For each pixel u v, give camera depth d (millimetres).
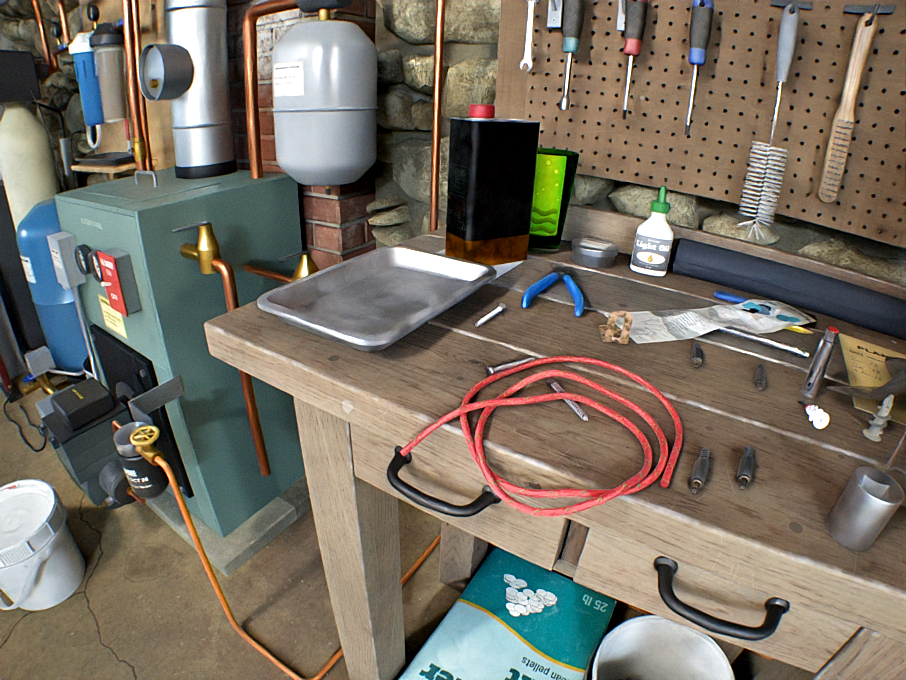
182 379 965
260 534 1207
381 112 1028
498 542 466
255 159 1022
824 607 243
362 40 782
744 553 262
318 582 1147
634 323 520
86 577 1053
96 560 1105
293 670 933
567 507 282
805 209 655
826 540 252
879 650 289
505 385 402
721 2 594
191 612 1025
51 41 1791
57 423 960
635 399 390
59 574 959
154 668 881
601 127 777
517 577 1076
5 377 1680
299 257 1167
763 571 259
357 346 435
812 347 491
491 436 343
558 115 806
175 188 945
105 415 1004
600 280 637
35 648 863
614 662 871
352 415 404
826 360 377
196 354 982
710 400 391
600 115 770
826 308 569
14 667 822
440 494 482
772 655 345
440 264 612
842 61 541
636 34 647
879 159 564
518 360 439
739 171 689
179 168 1060
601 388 391
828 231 721
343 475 560
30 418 1596
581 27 693
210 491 1106
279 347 442
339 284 564
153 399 908
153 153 1480
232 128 1198
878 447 331
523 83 813
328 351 440
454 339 470
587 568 418
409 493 434
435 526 1335
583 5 676
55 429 940
